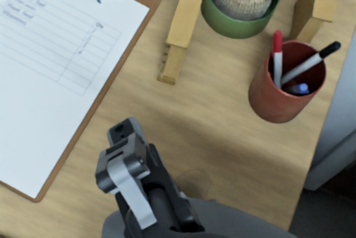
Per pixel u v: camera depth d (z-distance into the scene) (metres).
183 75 0.921
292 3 0.974
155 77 0.915
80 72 0.900
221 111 0.911
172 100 0.908
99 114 0.890
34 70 0.894
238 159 0.893
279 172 0.894
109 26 0.925
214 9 0.905
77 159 0.868
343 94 1.317
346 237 1.772
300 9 0.922
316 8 0.843
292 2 0.975
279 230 0.497
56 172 0.857
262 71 0.850
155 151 0.485
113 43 0.918
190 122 0.901
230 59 0.936
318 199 1.795
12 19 0.912
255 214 0.873
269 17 0.917
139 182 0.388
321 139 1.531
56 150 0.864
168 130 0.894
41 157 0.859
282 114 0.880
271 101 0.858
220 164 0.888
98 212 0.850
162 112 0.901
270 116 0.894
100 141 0.879
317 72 0.867
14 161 0.854
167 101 0.906
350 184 1.705
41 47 0.905
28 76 0.890
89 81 0.898
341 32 0.969
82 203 0.852
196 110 0.907
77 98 0.889
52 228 0.838
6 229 0.831
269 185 0.887
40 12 0.920
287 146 0.906
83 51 0.910
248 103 0.919
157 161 0.477
